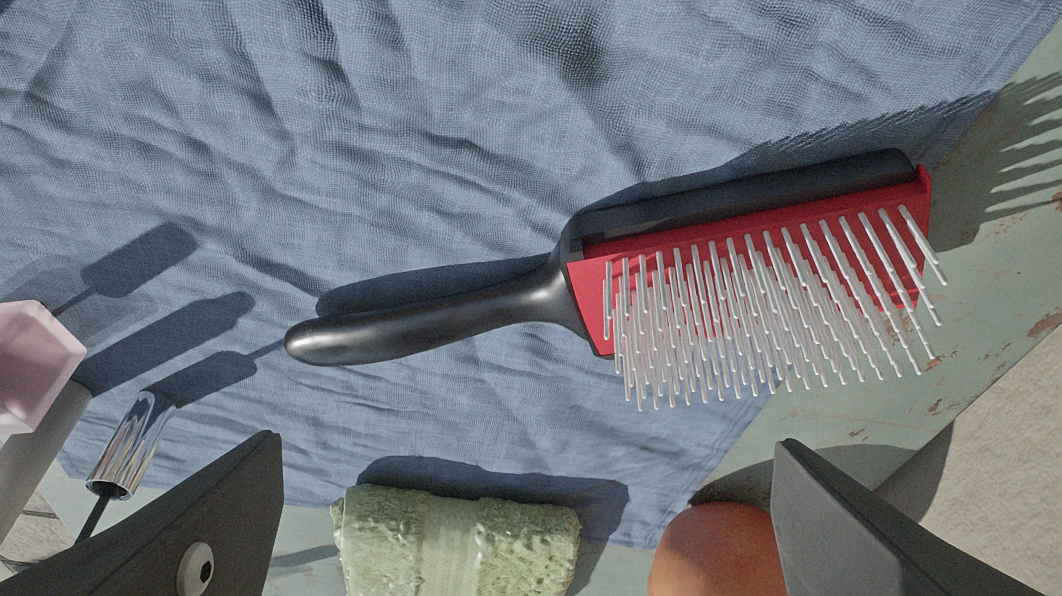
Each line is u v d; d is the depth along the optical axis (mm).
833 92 171
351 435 300
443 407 281
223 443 311
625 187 195
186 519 72
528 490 328
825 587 80
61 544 2773
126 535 67
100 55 174
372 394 277
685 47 164
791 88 170
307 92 178
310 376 270
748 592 275
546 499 333
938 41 160
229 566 81
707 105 175
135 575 63
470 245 214
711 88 171
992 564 259
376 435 299
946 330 232
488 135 184
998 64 163
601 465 307
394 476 325
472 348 252
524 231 209
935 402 262
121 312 248
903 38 160
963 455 282
